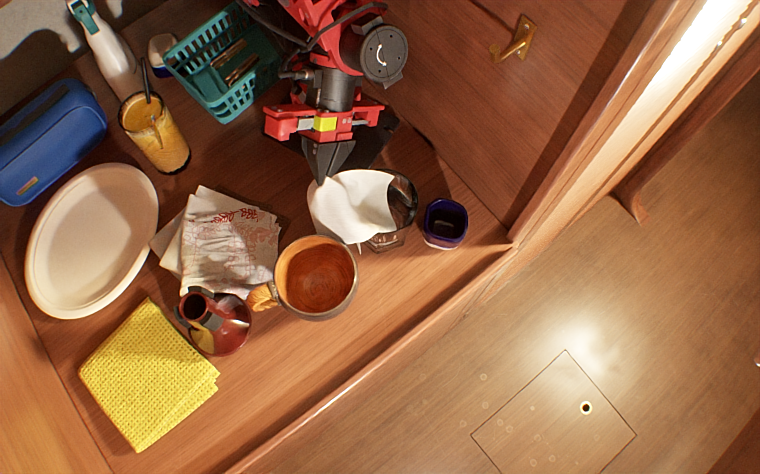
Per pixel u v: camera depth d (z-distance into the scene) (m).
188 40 0.796
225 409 0.681
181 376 0.684
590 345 1.592
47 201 0.785
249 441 0.667
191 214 0.758
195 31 0.795
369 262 0.750
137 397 0.674
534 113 0.536
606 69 0.410
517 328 1.614
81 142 0.764
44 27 0.824
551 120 0.519
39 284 0.727
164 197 0.785
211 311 0.598
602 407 1.526
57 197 0.770
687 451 1.469
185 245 0.734
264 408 0.682
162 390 0.677
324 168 0.622
